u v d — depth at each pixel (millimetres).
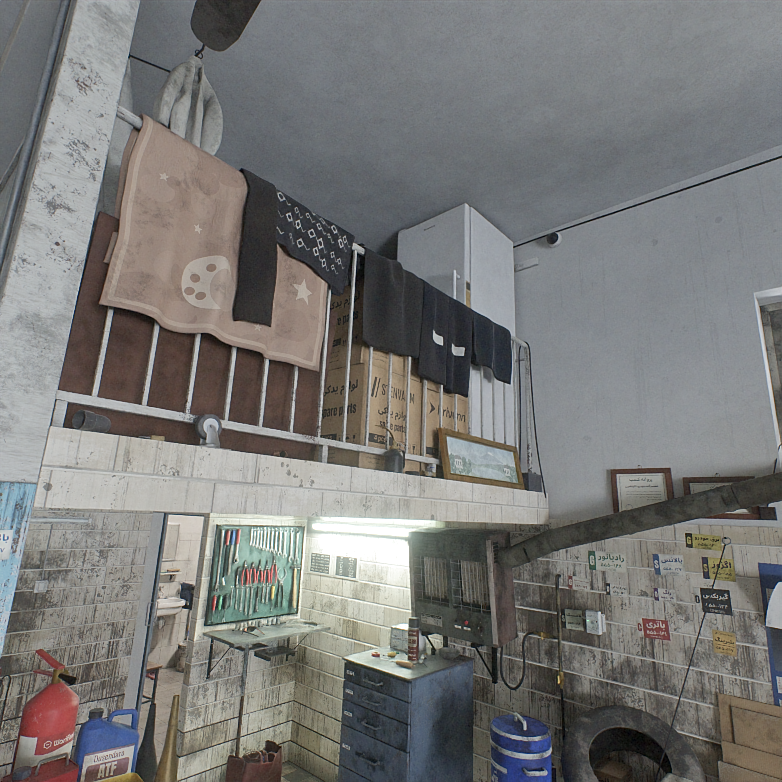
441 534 3058
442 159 2746
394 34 2045
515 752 2168
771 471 2291
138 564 4228
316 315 1839
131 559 4192
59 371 1157
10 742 3456
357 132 2577
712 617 2308
